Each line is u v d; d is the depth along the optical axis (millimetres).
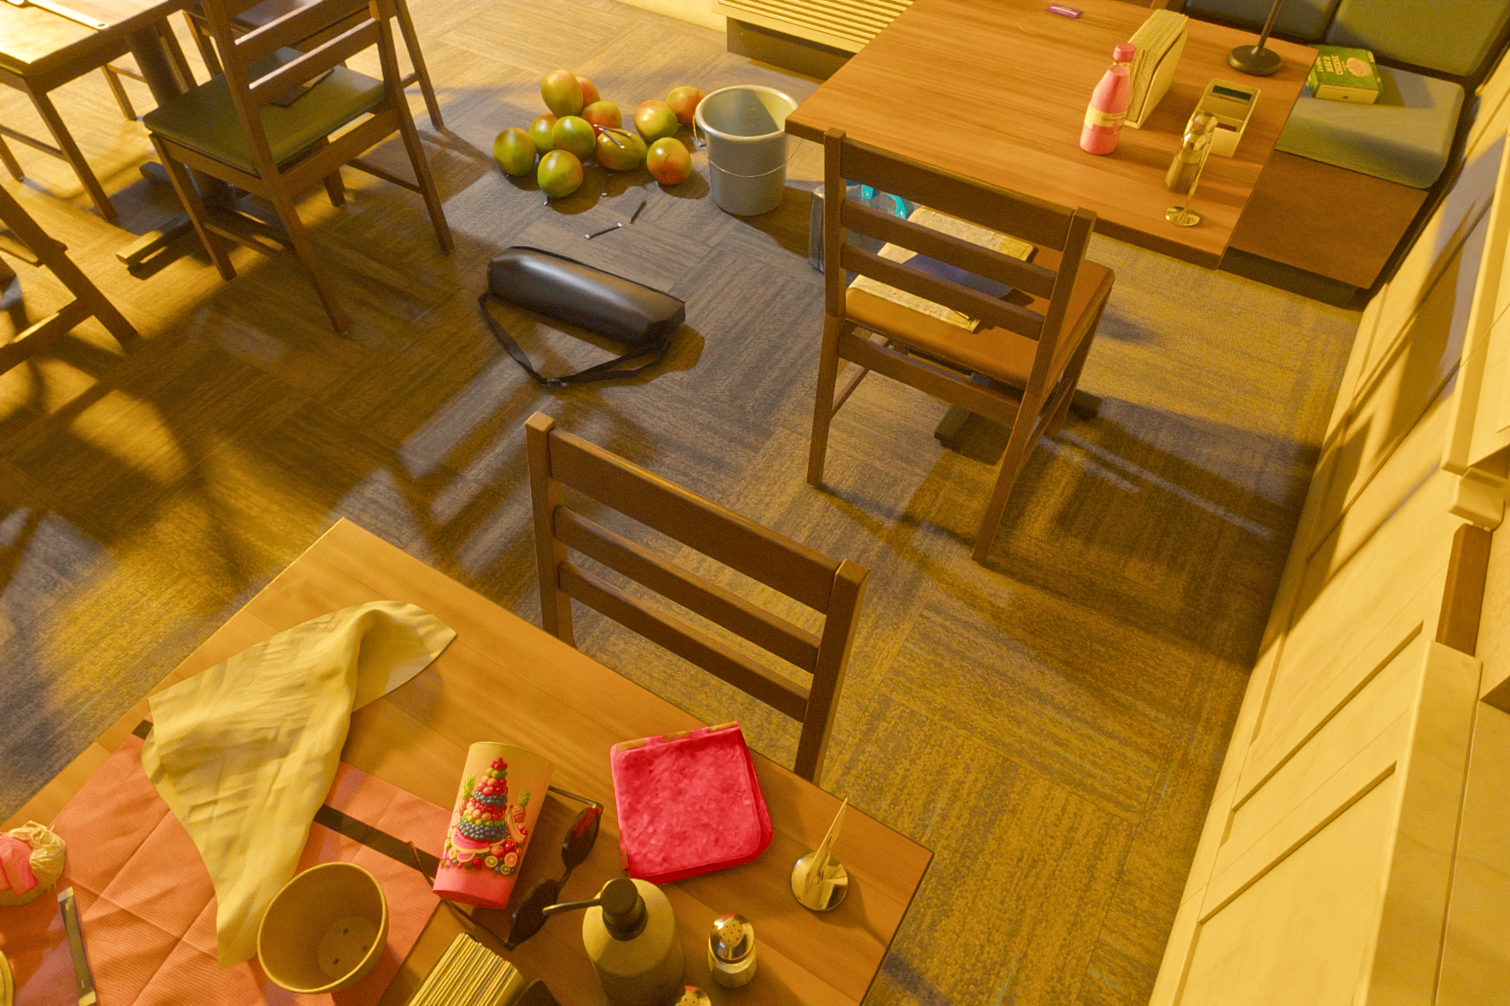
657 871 863
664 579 1120
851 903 862
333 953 829
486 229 2746
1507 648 907
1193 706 1809
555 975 824
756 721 1788
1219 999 1224
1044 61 1836
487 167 2945
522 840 848
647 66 3343
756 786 915
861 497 2127
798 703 1121
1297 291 2565
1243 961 1202
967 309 1601
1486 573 1033
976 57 1845
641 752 931
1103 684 1838
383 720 973
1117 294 2570
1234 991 1184
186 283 2590
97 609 1939
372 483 2149
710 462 2191
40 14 1949
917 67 1820
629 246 2698
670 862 868
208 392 2329
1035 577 1993
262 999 811
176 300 2545
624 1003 786
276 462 2188
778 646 1079
